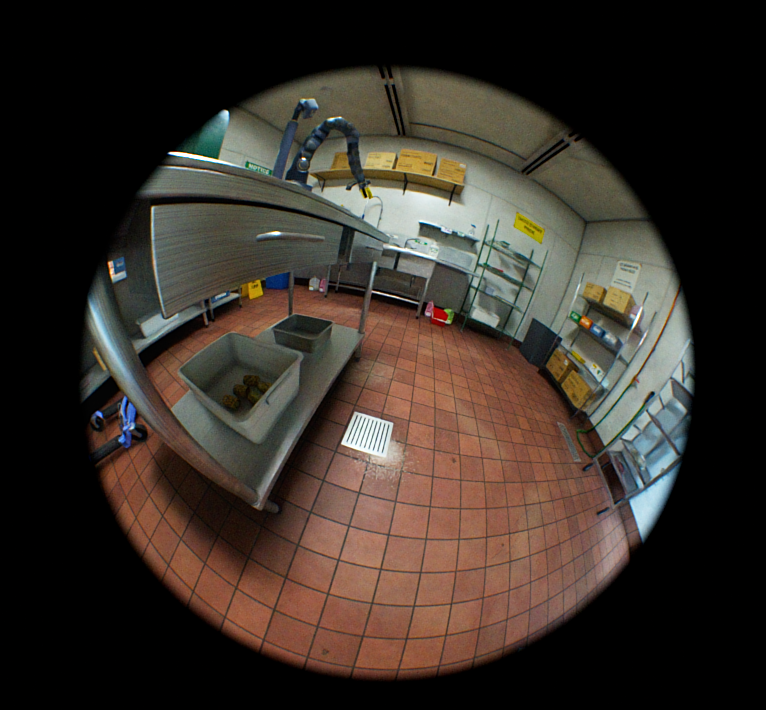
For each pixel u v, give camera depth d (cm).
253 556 26.5
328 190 178.8
